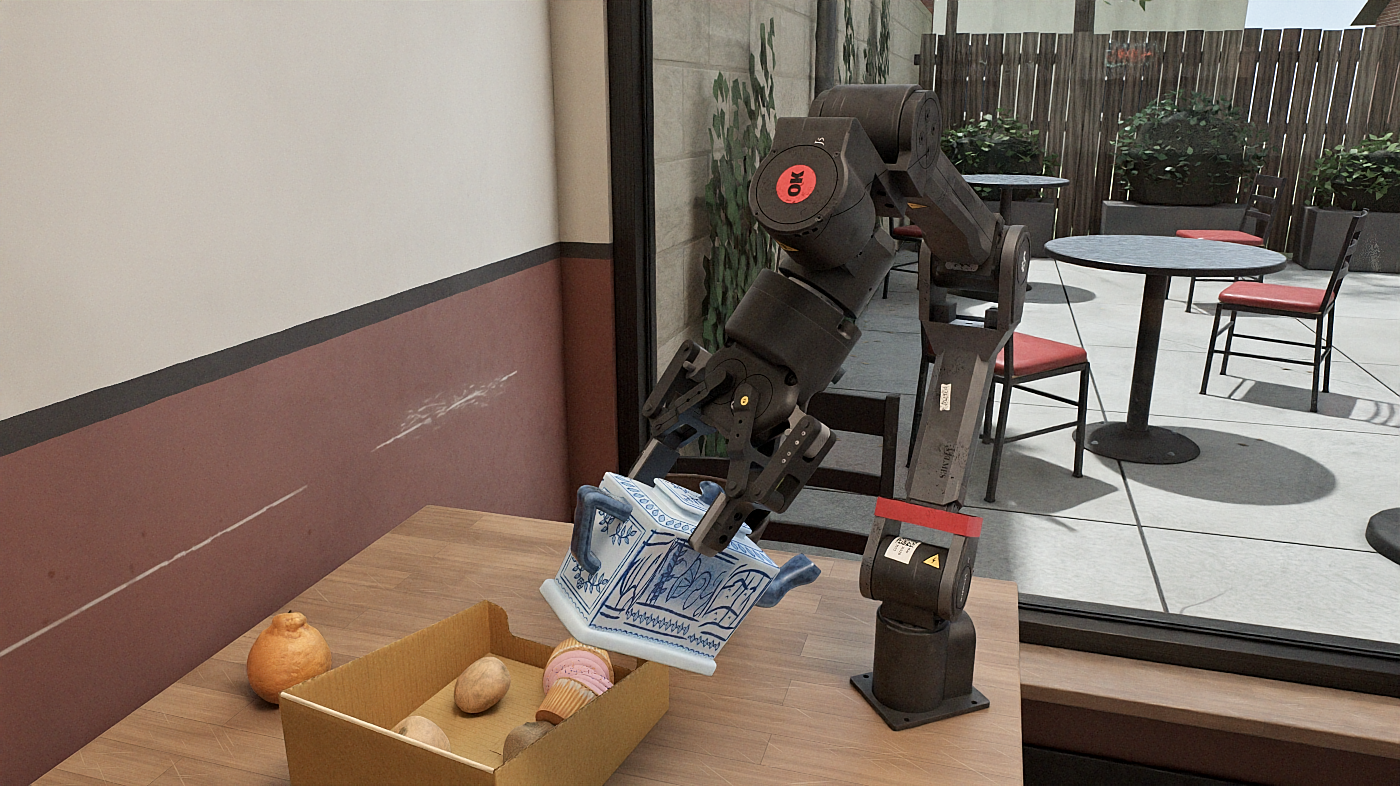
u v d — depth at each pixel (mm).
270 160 1076
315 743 705
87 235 866
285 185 1102
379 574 1104
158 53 923
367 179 1245
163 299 952
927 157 606
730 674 914
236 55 1016
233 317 1042
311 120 1135
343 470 1247
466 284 1503
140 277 924
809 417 554
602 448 1910
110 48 873
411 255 1353
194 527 1014
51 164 828
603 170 1752
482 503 1610
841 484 1565
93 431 888
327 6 1145
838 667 925
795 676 911
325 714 692
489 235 1559
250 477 1087
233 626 1080
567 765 711
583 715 724
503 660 925
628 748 798
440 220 1417
